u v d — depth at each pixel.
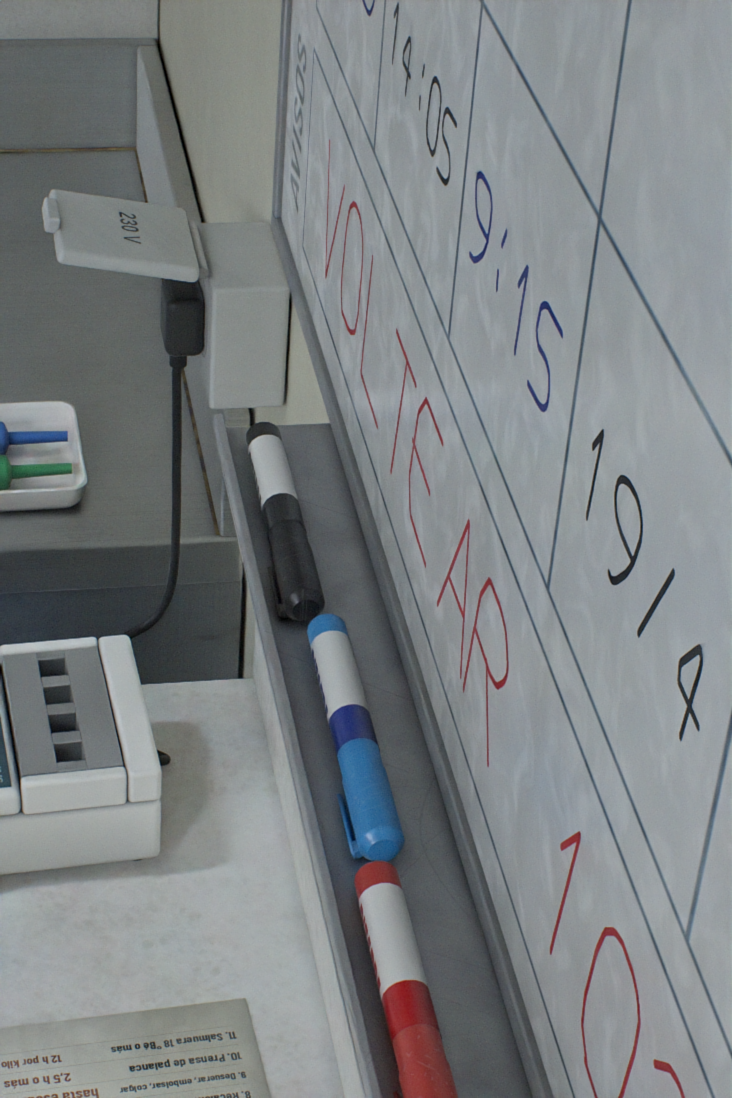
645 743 0.659
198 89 1.776
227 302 1.357
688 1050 0.634
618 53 0.651
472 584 0.864
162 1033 1.255
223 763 1.439
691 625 0.613
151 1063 1.237
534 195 0.749
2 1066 1.228
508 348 0.792
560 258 0.722
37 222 1.951
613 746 0.691
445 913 0.868
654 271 0.629
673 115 0.606
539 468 0.760
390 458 1.008
